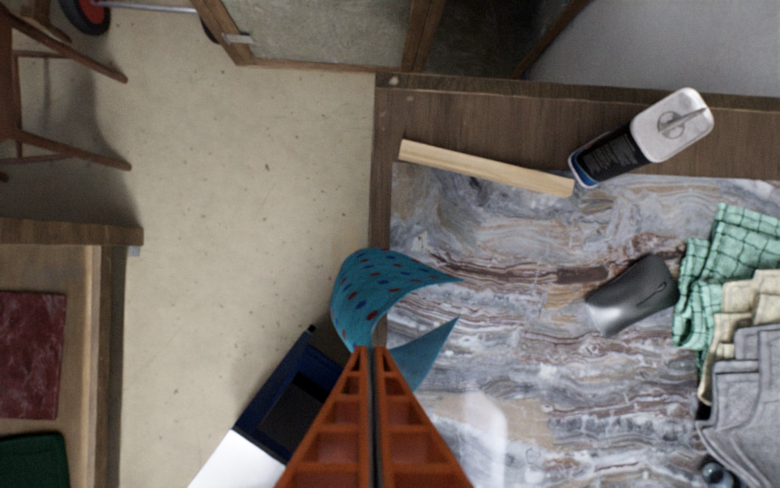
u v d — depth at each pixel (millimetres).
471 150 433
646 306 415
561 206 438
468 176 430
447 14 1043
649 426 447
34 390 1174
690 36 685
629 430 445
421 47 1211
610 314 420
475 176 427
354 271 270
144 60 1364
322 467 83
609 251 442
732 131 456
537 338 437
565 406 440
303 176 1406
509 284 434
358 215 1421
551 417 438
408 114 428
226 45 1237
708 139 453
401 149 406
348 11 1045
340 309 218
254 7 1041
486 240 432
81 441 1204
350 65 1351
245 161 1391
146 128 1366
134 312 1366
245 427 633
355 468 83
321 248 1412
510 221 434
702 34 660
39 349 1175
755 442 438
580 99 442
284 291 1403
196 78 1377
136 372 1368
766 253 430
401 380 117
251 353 1396
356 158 1419
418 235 427
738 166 456
